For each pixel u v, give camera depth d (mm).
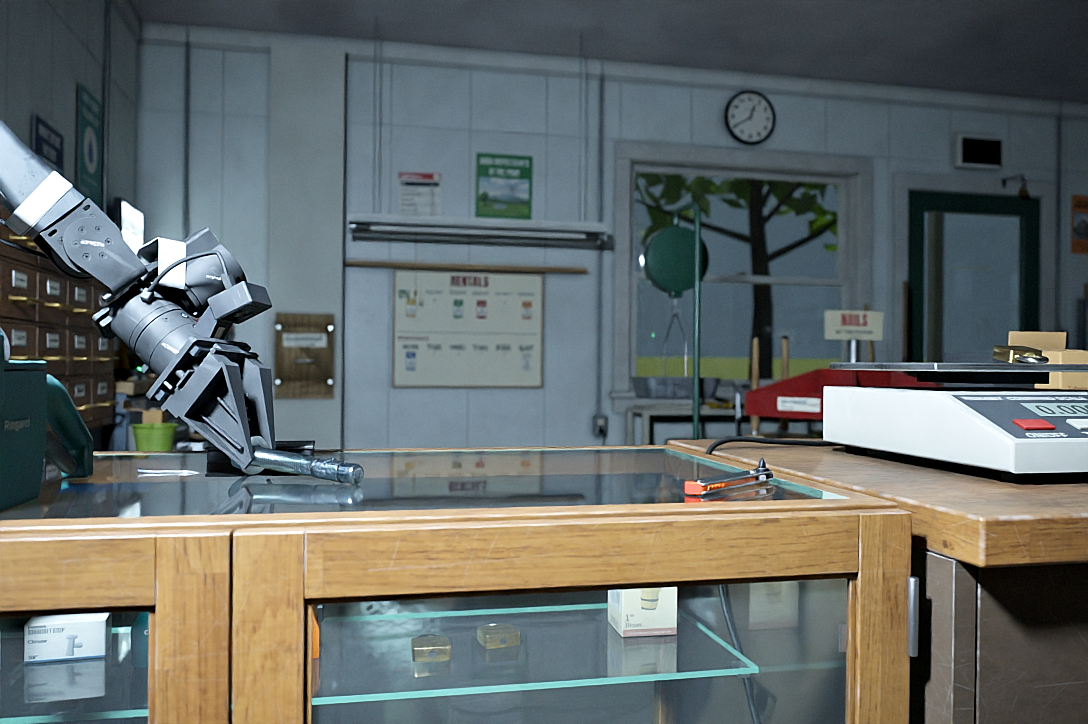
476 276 4568
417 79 4516
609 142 4739
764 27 4247
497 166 4606
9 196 777
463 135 4570
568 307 4689
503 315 4598
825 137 5013
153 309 842
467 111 4571
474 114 4579
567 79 4686
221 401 819
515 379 4611
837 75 4938
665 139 4804
